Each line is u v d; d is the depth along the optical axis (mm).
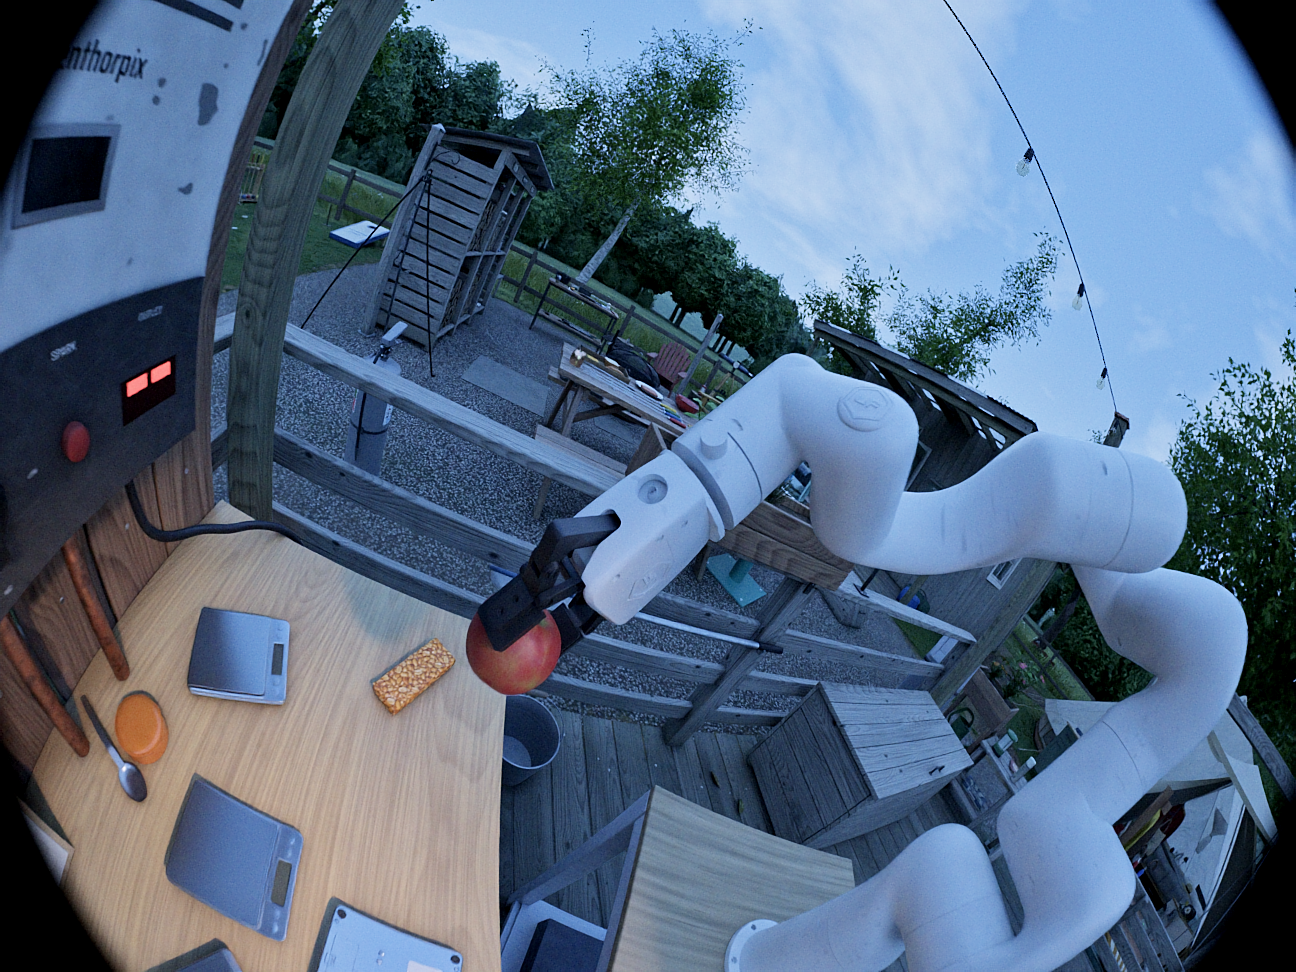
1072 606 1362
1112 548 156
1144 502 138
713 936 315
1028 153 578
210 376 301
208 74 73
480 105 35639
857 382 257
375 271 4460
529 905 688
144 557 217
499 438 859
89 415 78
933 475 6142
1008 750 3104
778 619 1292
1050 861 125
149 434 144
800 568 1142
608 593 246
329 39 313
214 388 1360
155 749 128
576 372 2477
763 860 435
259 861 147
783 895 391
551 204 31010
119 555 171
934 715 1718
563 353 2703
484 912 253
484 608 242
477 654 241
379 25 359
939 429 6265
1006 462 230
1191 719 83
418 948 182
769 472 282
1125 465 153
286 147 379
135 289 96
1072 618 22542
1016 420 3730
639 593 285
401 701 381
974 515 252
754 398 289
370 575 958
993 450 5104
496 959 217
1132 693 14647
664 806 457
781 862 440
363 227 5294
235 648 269
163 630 212
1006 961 94
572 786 1191
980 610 5469
